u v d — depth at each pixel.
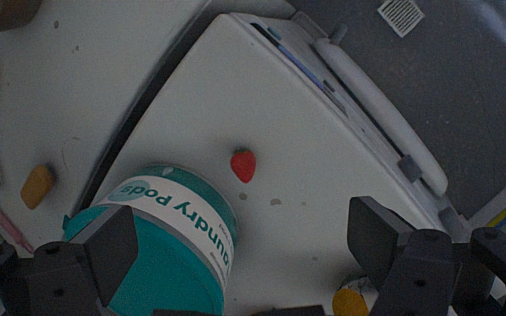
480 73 1.019
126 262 0.094
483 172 1.200
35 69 0.281
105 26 0.247
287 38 0.429
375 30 1.059
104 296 0.073
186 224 0.223
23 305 0.053
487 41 0.950
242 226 0.309
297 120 0.251
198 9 0.236
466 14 0.930
